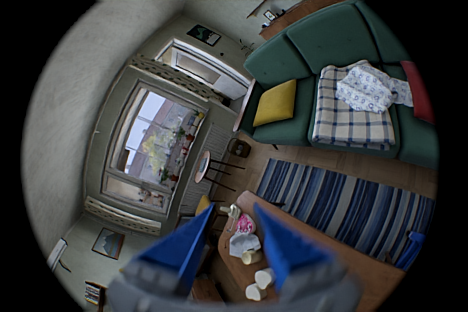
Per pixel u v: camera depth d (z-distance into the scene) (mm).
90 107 811
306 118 629
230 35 1667
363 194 456
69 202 631
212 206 148
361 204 447
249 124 1059
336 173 681
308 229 357
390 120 171
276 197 1089
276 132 816
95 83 683
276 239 81
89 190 1103
